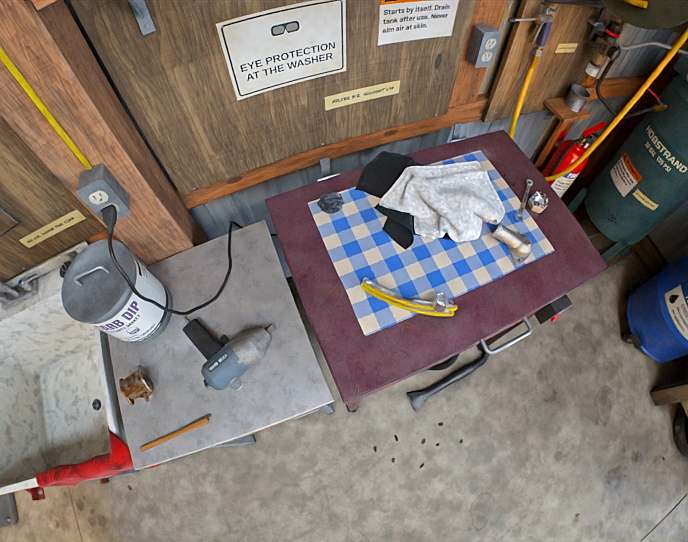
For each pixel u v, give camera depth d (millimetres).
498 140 934
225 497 1285
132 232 679
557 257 771
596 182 1497
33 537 1092
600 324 1622
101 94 450
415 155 896
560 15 711
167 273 785
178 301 755
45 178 567
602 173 1450
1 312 728
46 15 286
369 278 743
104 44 425
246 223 1115
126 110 596
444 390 1498
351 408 1249
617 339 1584
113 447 595
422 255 767
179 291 765
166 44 484
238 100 658
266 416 655
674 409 1402
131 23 421
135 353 700
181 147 694
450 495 1301
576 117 1007
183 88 576
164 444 620
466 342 685
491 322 703
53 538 1108
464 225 745
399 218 784
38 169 541
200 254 807
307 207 820
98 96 436
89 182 480
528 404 1461
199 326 692
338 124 838
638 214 1287
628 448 1338
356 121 852
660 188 1121
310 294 727
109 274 574
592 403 1448
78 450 872
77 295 555
